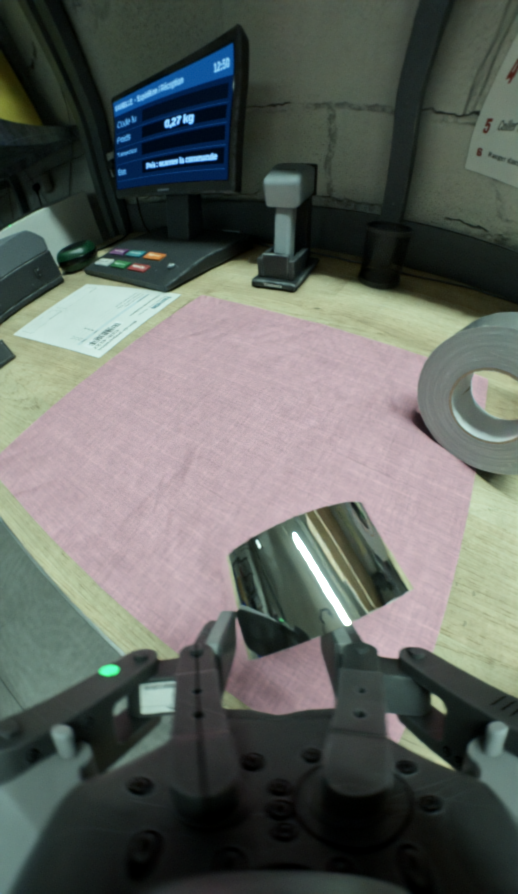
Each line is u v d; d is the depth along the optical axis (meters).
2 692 0.774
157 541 0.225
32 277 0.509
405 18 0.240
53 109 0.507
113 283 0.541
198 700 0.058
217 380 0.334
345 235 0.541
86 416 0.311
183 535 0.227
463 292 0.467
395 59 0.257
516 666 0.160
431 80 0.256
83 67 0.405
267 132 0.440
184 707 0.056
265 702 0.162
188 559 0.216
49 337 0.428
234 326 0.402
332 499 0.241
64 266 0.586
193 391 0.325
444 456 0.261
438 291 0.465
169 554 0.219
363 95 0.305
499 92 0.240
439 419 0.252
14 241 0.430
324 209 0.518
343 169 0.448
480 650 0.170
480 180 0.341
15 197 0.825
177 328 0.408
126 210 0.702
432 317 0.410
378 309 0.424
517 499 0.233
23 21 0.427
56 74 0.426
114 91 0.424
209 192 0.455
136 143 0.438
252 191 0.565
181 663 0.082
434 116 0.287
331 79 0.300
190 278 0.507
